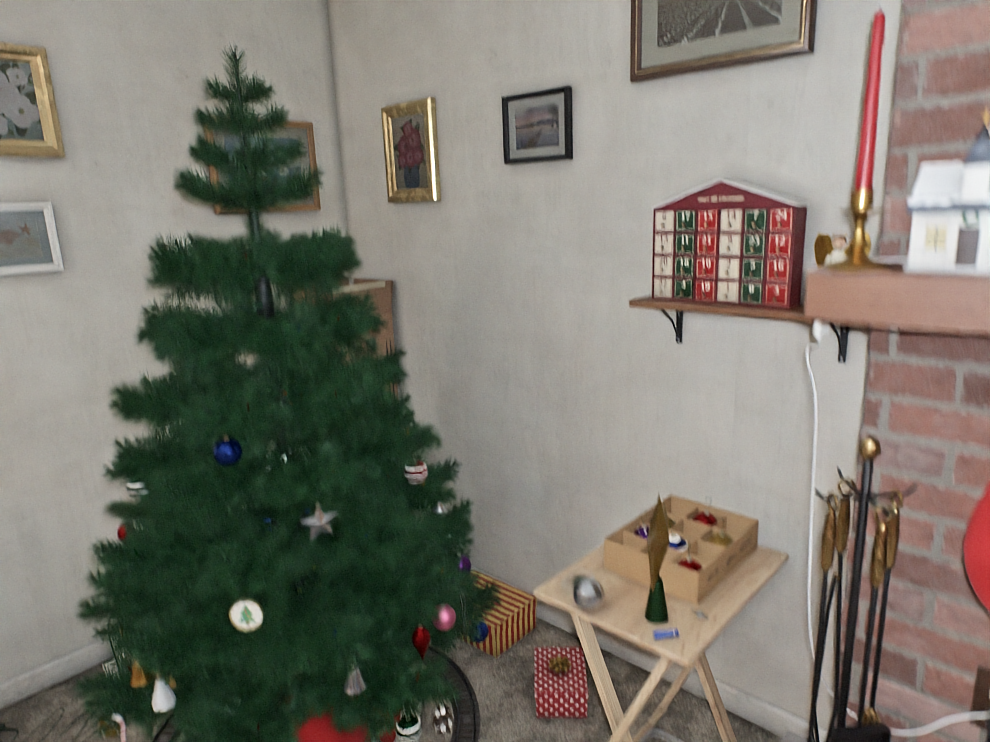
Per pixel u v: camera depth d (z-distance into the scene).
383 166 2.551
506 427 2.388
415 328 2.618
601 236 1.959
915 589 1.180
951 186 0.875
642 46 1.742
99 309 2.150
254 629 1.582
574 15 1.872
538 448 2.303
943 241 0.883
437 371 2.581
